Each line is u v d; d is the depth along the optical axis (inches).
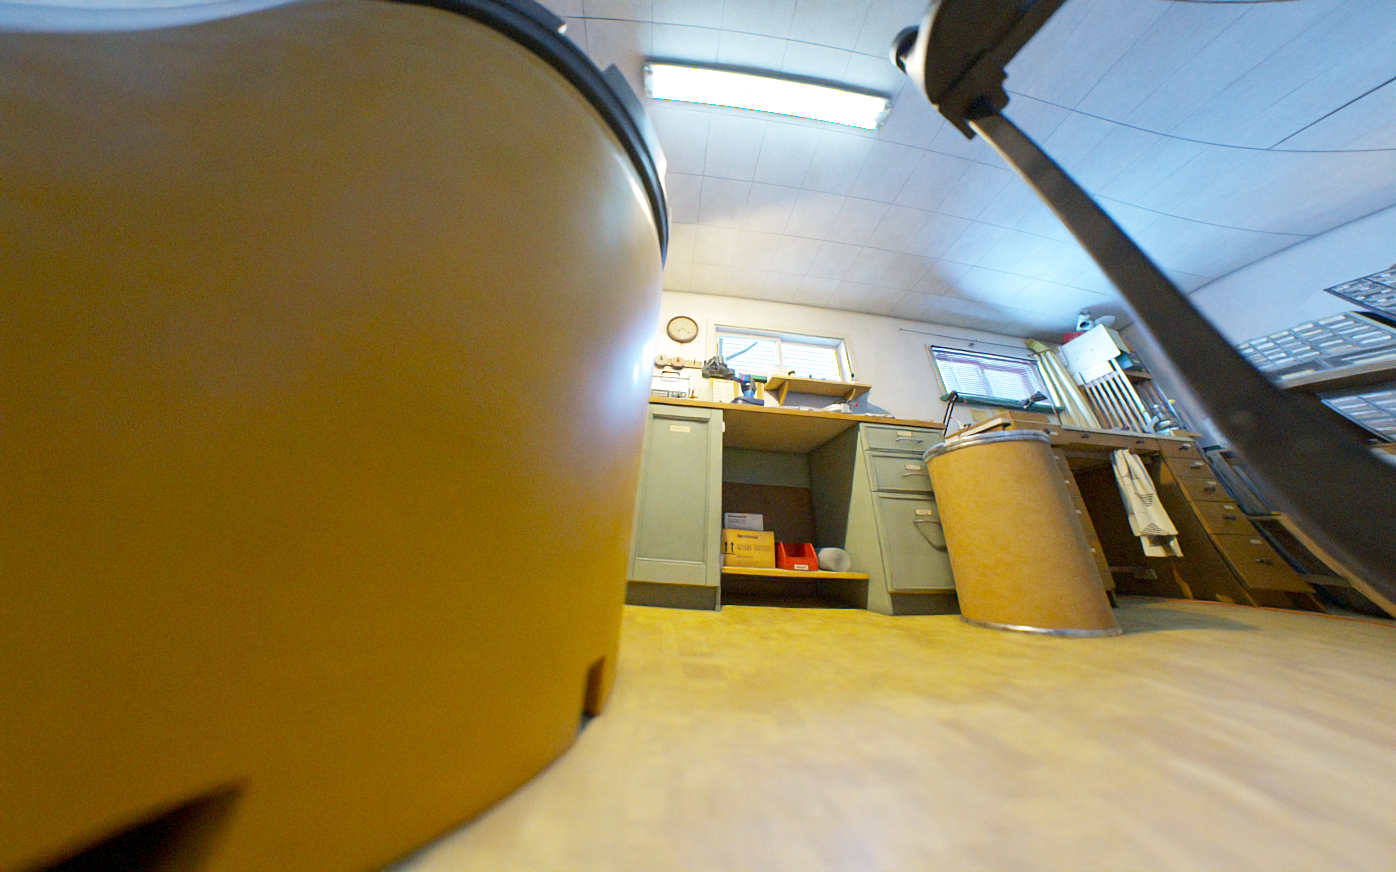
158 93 7.25
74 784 3.86
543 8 19.22
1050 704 14.46
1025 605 30.83
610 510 15.64
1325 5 36.43
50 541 4.19
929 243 75.24
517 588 9.90
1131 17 36.67
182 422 5.38
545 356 12.58
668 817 8.17
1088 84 43.04
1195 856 6.96
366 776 5.80
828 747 12.00
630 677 18.45
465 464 9.29
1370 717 14.89
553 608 11.09
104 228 5.62
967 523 38.50
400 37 11.98
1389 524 6.18
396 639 6.99
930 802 8.60
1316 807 9.01
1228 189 52.97
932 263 80.46
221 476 5.56
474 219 11.29
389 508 7.57
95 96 6.70
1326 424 6.78
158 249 5.91
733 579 63.33
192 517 5.13
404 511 7.81
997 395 87.67
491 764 7.99
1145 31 37.57
